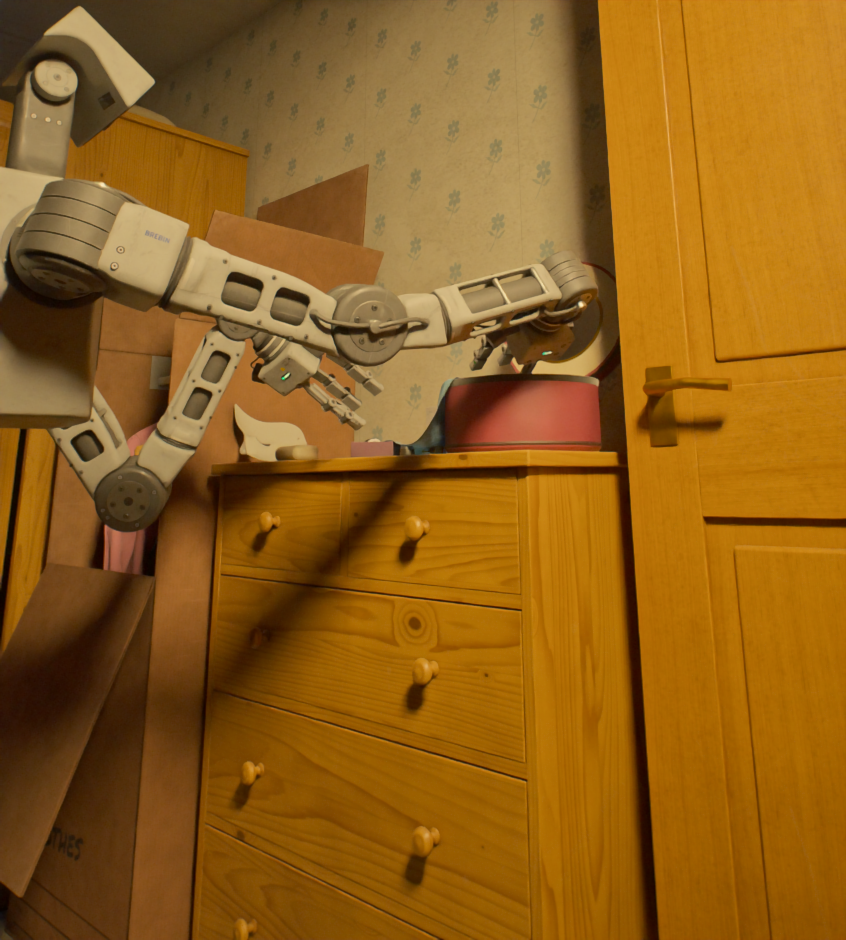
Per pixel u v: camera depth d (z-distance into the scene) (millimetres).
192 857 1497
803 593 1007
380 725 1219
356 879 1194
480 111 1954
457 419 1272
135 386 2104
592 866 1066
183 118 3013
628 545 1264
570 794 1061
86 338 924
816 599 997
